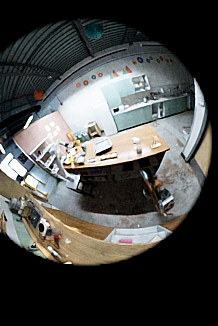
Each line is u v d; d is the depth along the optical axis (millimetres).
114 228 525
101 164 1029
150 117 2080
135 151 859
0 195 496
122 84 1869
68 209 1269
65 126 3863
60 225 423
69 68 2022
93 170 1468
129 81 1699
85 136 3697
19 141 1559
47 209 824
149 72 1224
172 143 1045
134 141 1008
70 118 3745
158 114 1910
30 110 2437
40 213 602
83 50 1091
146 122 2341
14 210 486
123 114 2421
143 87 1801
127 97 2359
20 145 1568
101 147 1300
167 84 1097
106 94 2115
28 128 1928
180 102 940
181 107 1021
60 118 3629
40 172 3732
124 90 1999
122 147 1067
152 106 2141
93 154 1320
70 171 1682
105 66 1719
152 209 493
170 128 1347
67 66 1804
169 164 835
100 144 1393
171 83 924
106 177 1515
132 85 1760
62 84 2625
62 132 3531
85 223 703
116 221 673
